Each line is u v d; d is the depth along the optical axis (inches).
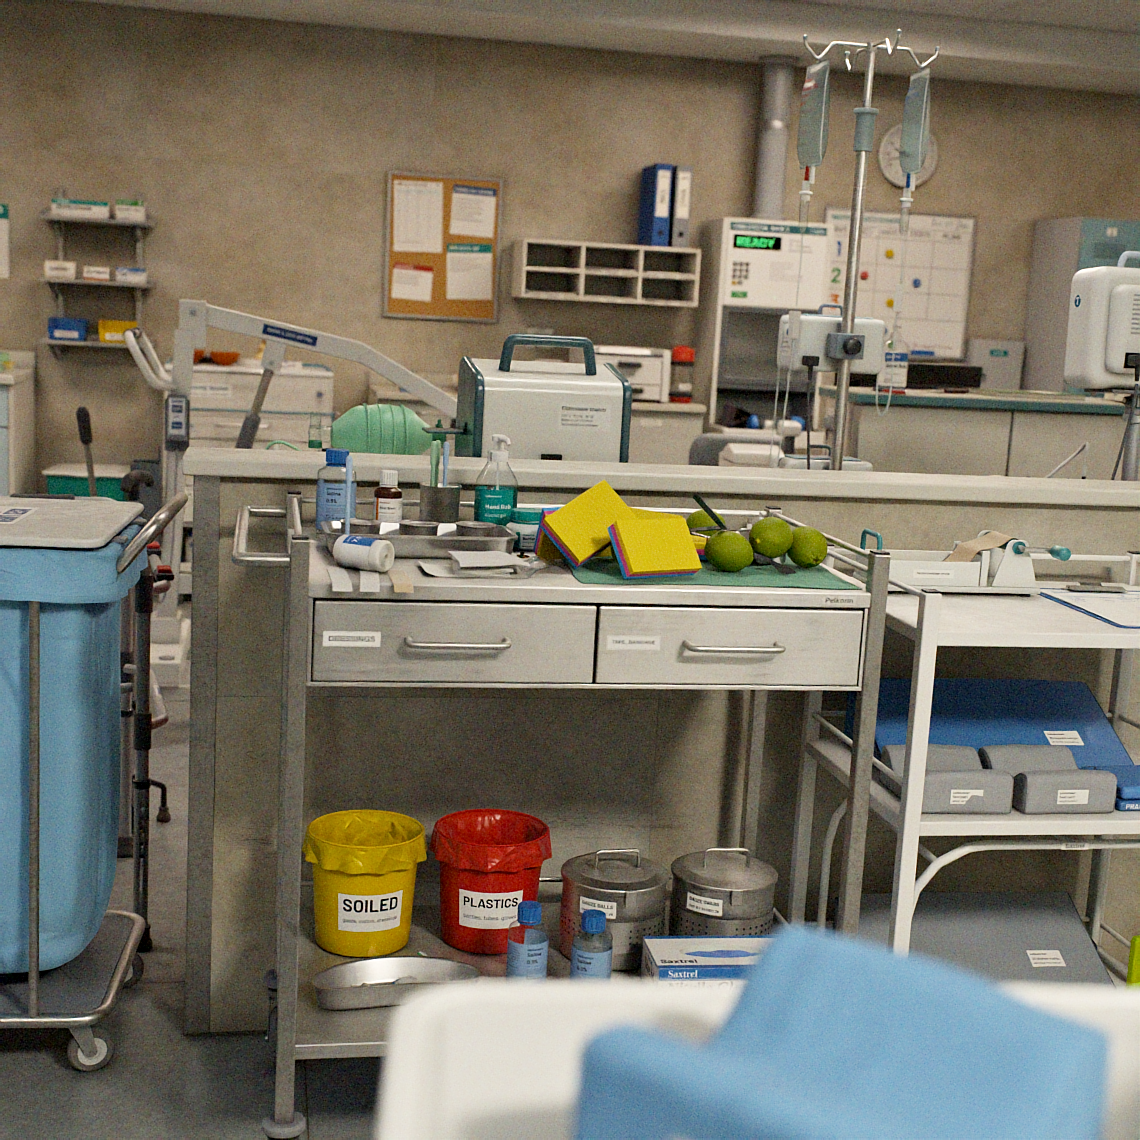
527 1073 27.22
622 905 94.93
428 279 271.37
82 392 264.51
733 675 85.05
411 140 267.40
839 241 283.72
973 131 285.50
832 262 284.16
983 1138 23.44
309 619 80.30
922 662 88.55
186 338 179.40
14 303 260.12
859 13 254.18
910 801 89.90
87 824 99.55
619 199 275.68
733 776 110.56
